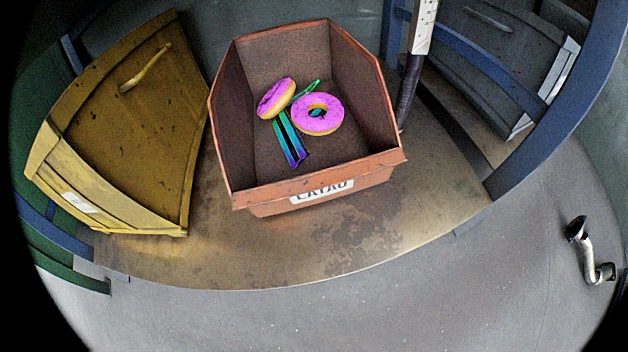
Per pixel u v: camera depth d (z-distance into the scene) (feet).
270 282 0.670
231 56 1.000
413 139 1.203
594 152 1.106
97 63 0.267
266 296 0.918
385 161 0.713
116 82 0.397
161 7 0.919
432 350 0.558
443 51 1.505
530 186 1.261
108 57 0.323
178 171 0.801
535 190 1.216
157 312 0.576
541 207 1.076
